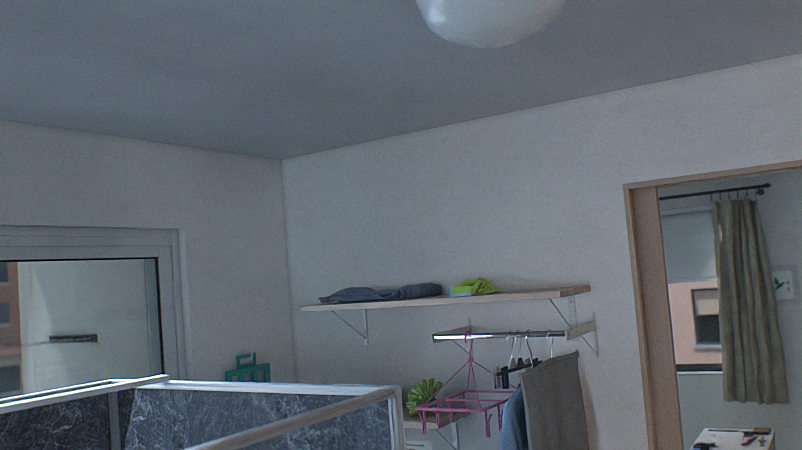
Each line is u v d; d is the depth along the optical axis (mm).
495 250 2515
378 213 2790
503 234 2500
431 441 2637
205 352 2593
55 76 1688
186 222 2585
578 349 2344
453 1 1144
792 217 4898
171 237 2561
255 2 1357
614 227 2289
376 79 1954
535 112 2445
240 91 1961
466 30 1192
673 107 2196
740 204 5000
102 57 1587
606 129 2310
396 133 2708
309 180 2983
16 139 2065
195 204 2631
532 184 2445
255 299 2843
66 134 2208
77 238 2239
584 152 2348
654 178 2224
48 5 1281
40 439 1877
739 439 3997
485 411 2071
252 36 1540
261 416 1755
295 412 1695
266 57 1689
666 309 2235
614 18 1606
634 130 2261
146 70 1707
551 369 2080
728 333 4973
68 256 2213
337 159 2905
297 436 1690
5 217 2012
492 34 1199
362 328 2814
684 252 5271
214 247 2688
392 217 2754
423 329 2668
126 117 2133
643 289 2275
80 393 1714
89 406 2011
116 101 1951
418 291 2464
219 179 2748
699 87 2155
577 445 2139
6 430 1803
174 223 2537
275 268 2964
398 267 2734
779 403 4785
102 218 2287
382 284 2772
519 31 1199
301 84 1943
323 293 2929
